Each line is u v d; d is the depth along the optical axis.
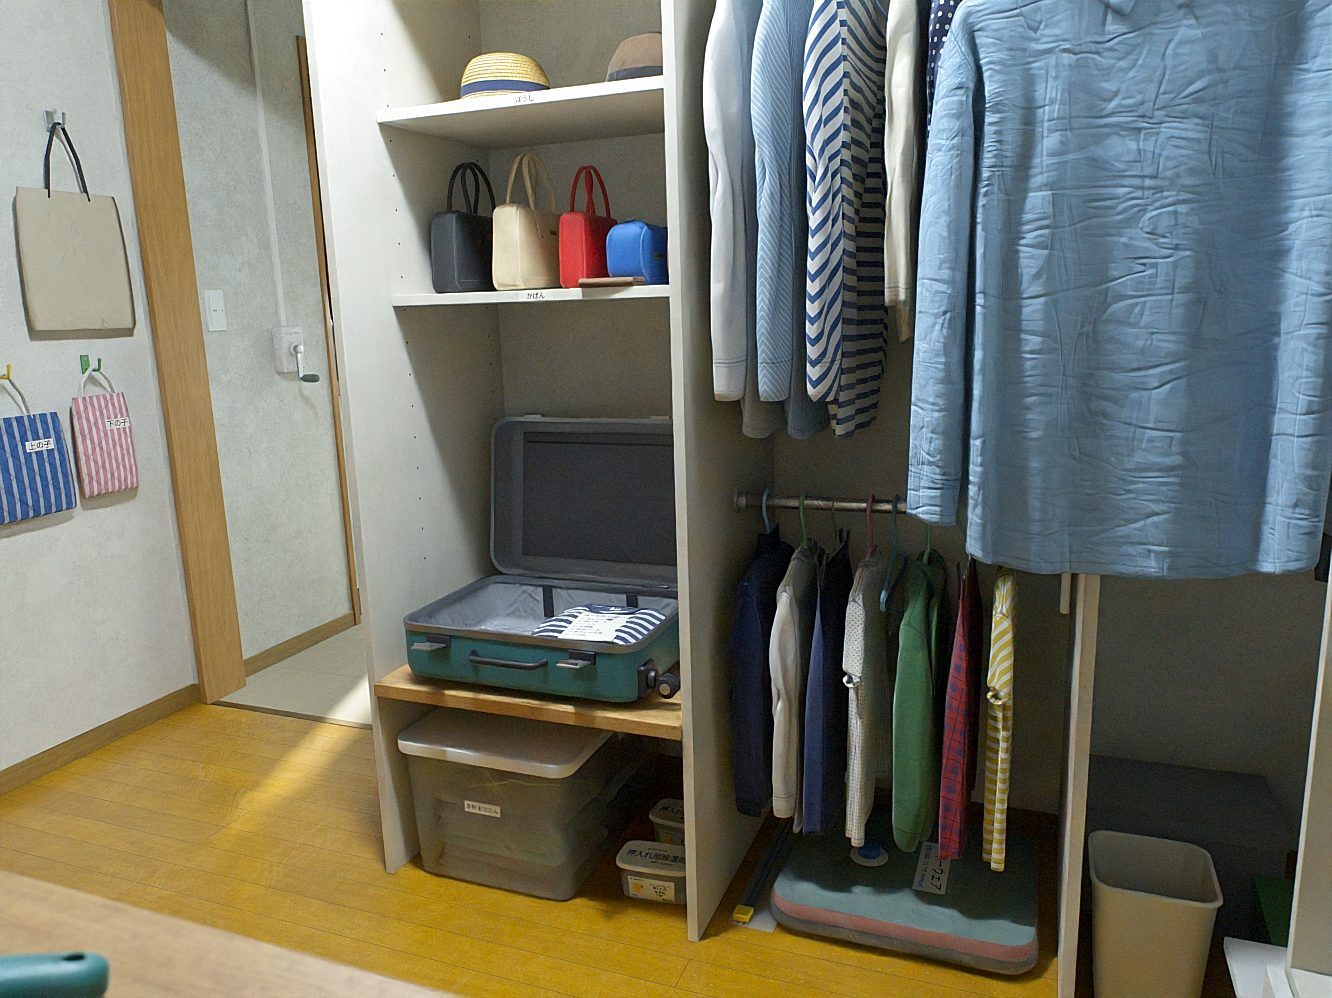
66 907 0.468
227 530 2.989
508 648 1.766
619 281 1.696
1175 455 1.193
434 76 1.983
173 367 2.706
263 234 3.071
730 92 1.452
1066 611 1.614
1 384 2.323
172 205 2.679
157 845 2.114
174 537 2.803
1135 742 1.928
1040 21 1.158
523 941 1.755
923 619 1.601
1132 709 1.917
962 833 1.625
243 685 2.999
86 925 0.454
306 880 1.966
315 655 3.263
